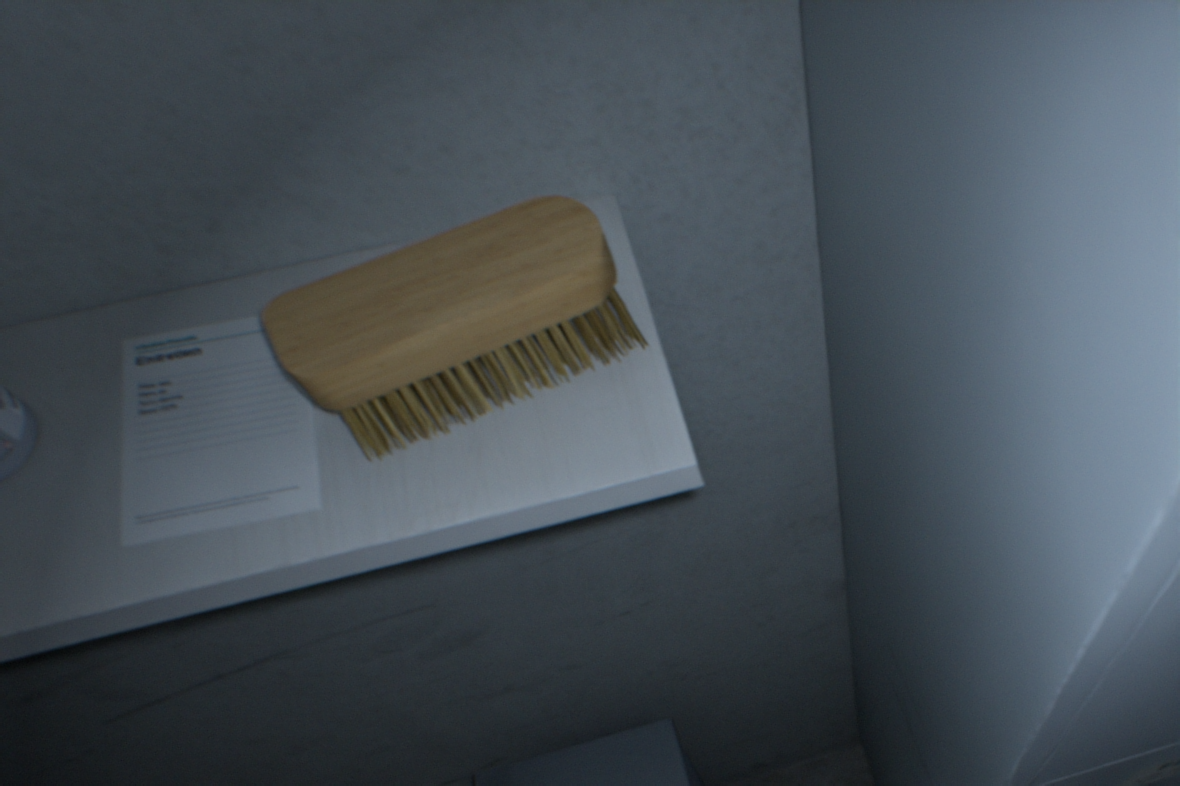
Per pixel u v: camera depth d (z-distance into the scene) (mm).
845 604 1145
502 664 1020
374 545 458
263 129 452
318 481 468
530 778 1128
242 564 453
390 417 468
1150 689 411
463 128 479
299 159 470
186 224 483
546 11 442
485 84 463
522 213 446
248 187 475
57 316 506
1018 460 331
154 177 458
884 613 804
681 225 569
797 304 656
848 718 1586
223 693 908
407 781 1250
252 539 457
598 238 441
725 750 1542
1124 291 221
